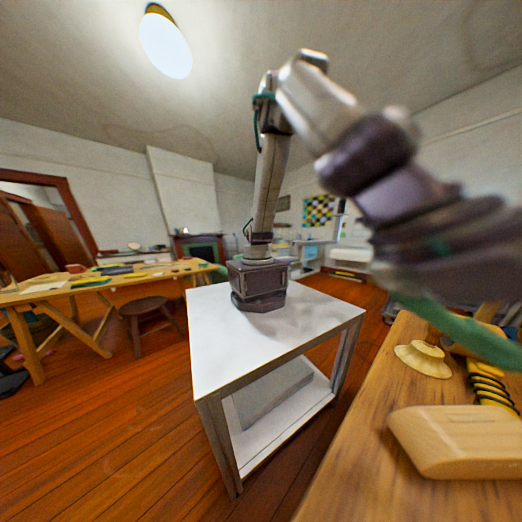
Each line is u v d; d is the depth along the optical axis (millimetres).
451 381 258
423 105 1497
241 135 1886
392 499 146
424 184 78
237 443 484
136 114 1526
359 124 81
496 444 144
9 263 1880
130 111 1488
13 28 885
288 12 847
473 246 69
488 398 212
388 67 1143
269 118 194
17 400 727
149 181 2383
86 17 848
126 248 2436
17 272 1946
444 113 1459
